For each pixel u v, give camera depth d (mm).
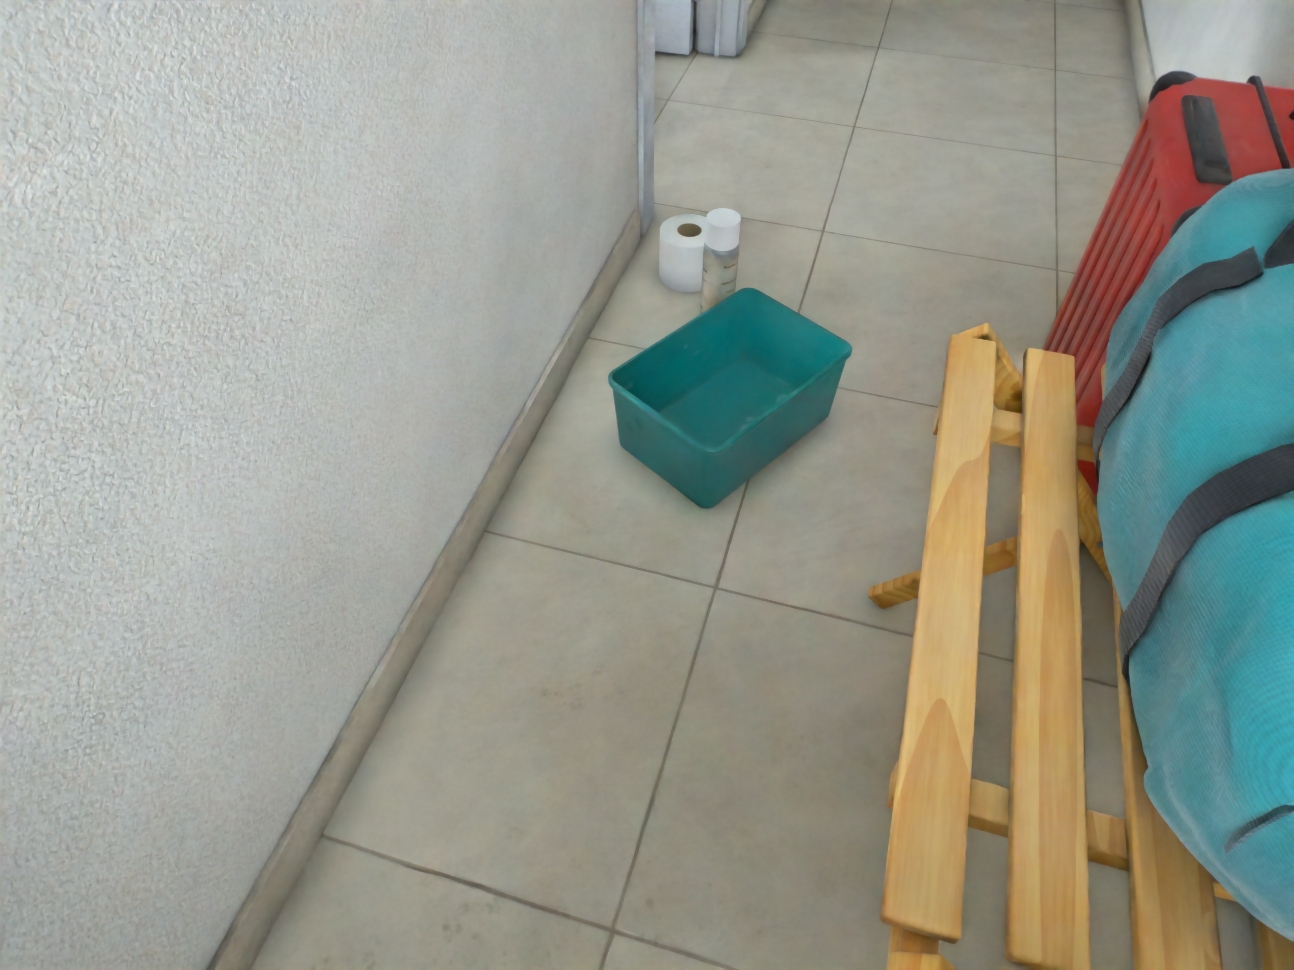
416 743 1061
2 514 521
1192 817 425
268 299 711
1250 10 1563
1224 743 384
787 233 1775
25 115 481
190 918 795
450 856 975
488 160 1041
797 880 961
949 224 1800
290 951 912
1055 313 1611
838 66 2274
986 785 541
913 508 1306
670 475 1314
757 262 1709
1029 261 1717
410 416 993
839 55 2317
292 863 937
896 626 1173
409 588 1090
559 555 1246
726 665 1133
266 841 893
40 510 546
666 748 1059
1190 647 423
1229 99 1024
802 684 1116
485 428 1214
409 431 998
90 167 527
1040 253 1735
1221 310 502
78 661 602
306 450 810
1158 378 515
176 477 655
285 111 682
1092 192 1883
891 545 1261
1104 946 919
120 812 676
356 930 925
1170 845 505
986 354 786
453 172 965
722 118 2088
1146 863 499
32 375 520
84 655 606
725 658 1140
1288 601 372
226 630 753
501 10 990
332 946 915
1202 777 409
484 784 1029
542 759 1049
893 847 505
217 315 659
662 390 1404
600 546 1257
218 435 689
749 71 2252
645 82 1546
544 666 1131
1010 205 1847
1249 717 370
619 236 1639
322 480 847
